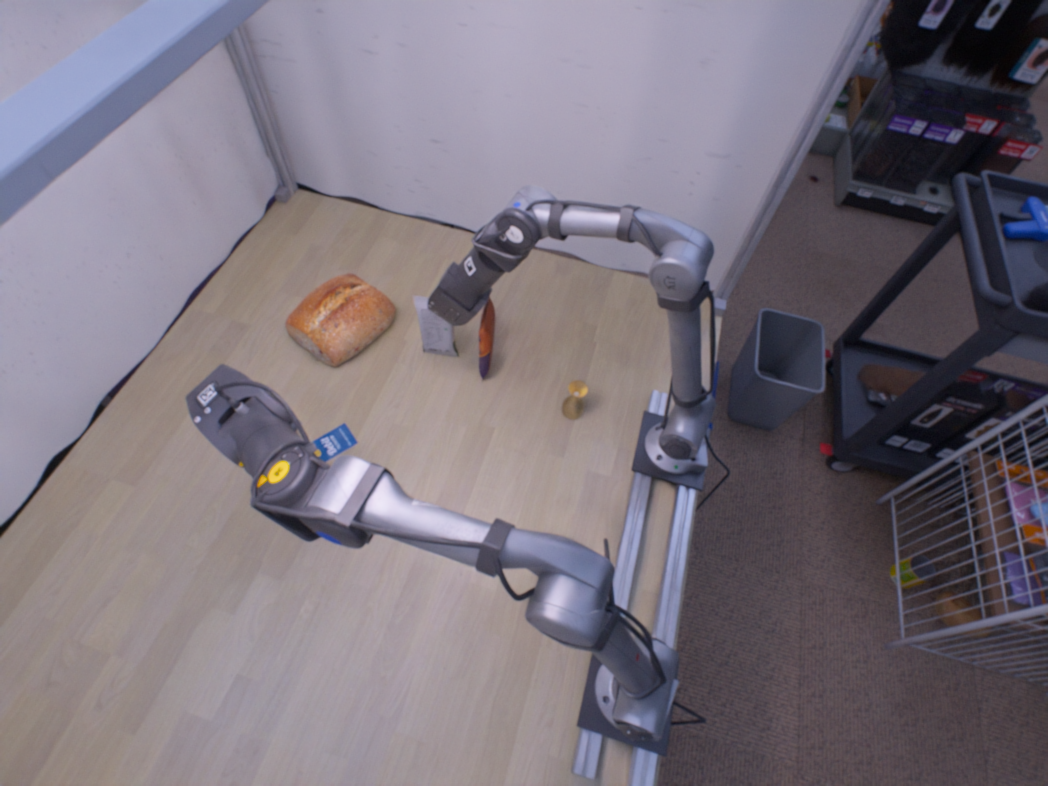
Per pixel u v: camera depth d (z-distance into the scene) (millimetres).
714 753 1472
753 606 1680
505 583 471
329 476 527
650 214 702
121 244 1034
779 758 1474
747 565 1745
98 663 856
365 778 799
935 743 1512
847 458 1796
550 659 896
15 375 904
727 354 2181
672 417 956
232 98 1207
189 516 985
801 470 1931
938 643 1651
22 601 896
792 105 953
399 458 1066
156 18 281
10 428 934
